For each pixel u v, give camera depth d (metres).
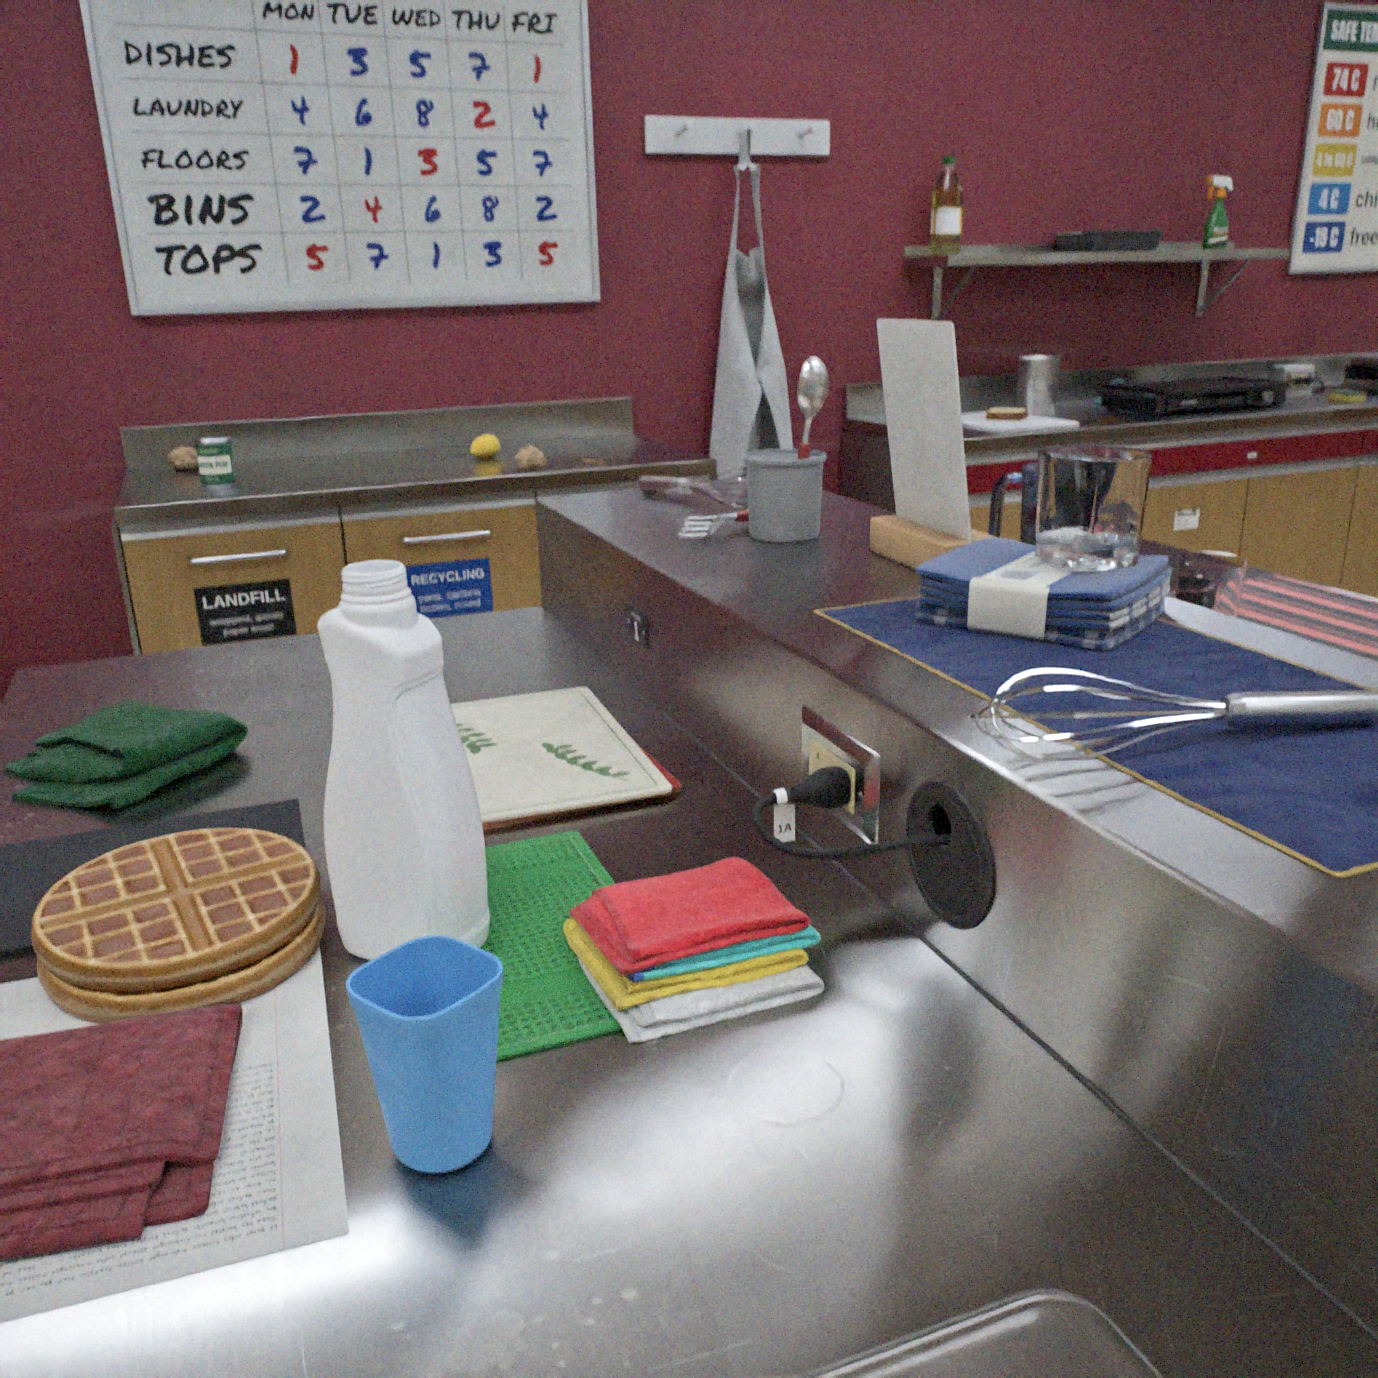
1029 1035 0.683
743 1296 0.514
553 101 3.127
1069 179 3.770
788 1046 0.680
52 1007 0.734
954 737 0.726
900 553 1.164
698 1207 0.563
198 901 0.770
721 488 1.612
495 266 3.195
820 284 3.564
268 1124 0.626
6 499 2.941
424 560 2.747
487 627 1.527
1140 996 0.592
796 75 3.354
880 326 1.145
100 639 3.115
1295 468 3.677
